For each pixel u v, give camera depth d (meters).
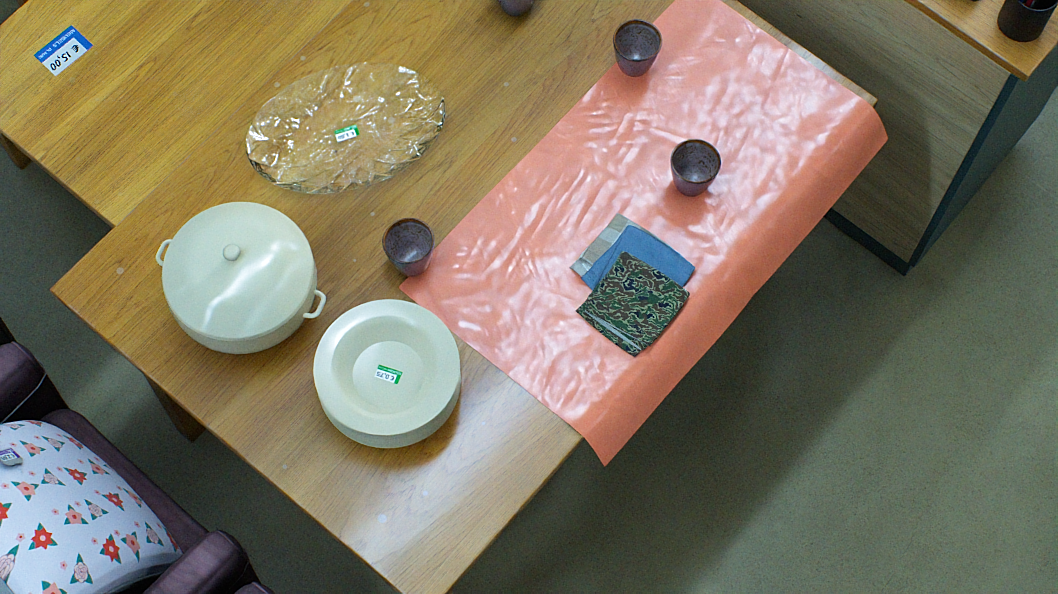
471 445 2.745
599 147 2.960
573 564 3.444
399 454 2.737
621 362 2.802
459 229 2.894
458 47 3.036
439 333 2.708
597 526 3.476
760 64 3.033
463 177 2.935
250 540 3.452
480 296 2.847
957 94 3.053
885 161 3.390
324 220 2.898
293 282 2.682
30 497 2.707
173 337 2.809
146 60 3.452
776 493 3.510
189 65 3.449
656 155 2.956
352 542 2.679
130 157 3.365
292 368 2.792
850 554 3.462
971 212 3.772
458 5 3.071
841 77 3.026
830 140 2.971
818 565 3.452
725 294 2.873
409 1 3.073
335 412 2.655
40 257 3.691
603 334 2.820
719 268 2.873
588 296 2.843
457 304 2.840
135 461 3.513
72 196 3.750
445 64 3.022
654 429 3.561
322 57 3.024
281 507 3.480
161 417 3.552
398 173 2.936
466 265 2.868
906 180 3.388
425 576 2.659
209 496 3.487
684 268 2.856
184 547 2.977
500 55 3.031
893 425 3.573
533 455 2.740
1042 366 3.631
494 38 3.045
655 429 3.561
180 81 3.434
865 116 2.997
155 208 2.901
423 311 2.724
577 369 2.798
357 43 3.036
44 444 2.848
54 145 3.372
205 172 2.930
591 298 2.831
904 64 3.097
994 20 2.915
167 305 2.832
